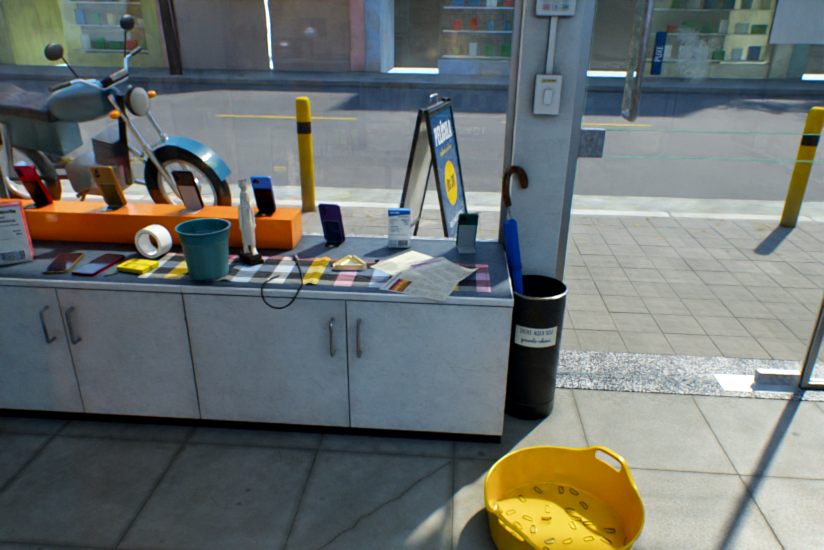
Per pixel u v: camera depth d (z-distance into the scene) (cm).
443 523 174.9
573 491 186.8
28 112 372.9
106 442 206.2
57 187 420.1
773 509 181.6
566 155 204.4
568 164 212.9
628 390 238.0
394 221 216.8
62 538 168.6
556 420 220.1
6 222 197.5
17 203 199.5
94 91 357.8
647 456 202.7
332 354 188.4
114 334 195.7
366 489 187.0
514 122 207.8
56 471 193.0
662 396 235.0
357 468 195.6
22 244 201.8
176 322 192.3
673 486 189.9
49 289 191.0
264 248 218.3
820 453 205.4
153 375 200.8
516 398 218.0
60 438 207.9
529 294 222.0
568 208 219.0
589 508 180.4
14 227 199.0
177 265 202.5
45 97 385.5
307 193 443.7
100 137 379.3
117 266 197.1
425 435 208.6
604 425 217.8
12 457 198.8
